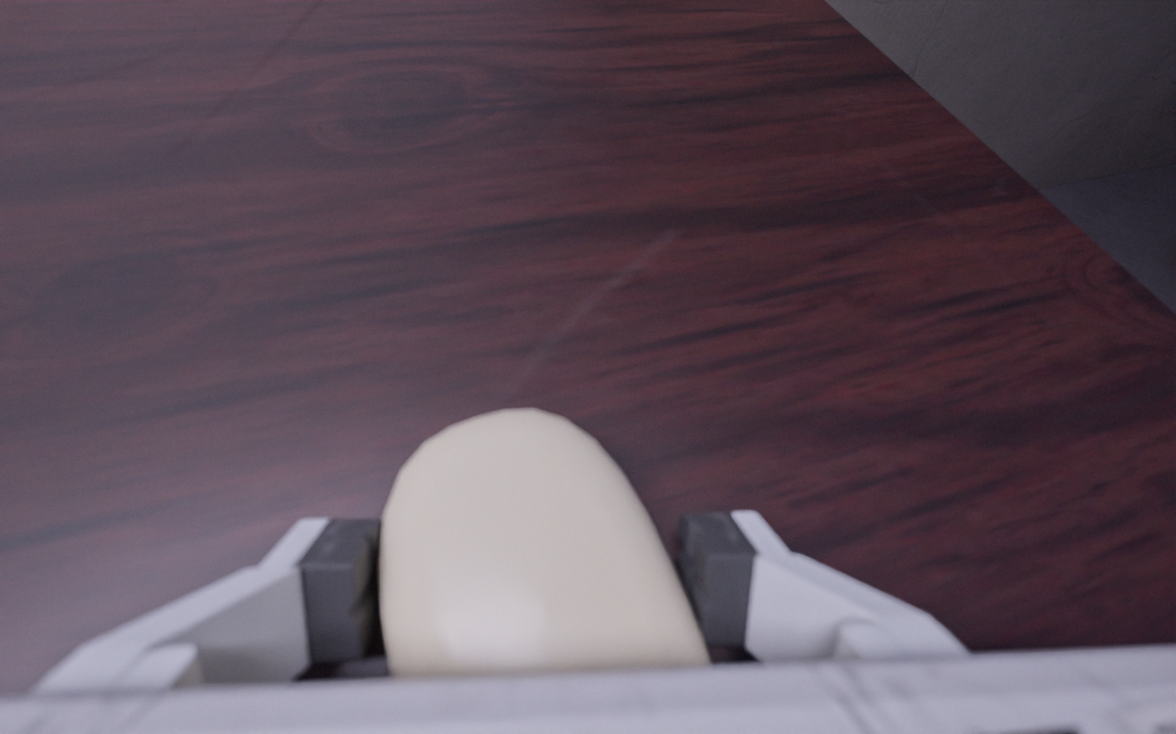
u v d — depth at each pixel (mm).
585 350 137
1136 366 155
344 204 156
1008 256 176
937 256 172
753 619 86
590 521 87
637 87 209
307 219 151
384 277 143
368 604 86
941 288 164
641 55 223
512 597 79
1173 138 1732
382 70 196
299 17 211
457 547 82
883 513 121
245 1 213
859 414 135
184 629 64
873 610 70
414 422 120
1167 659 53
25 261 133
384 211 156
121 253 138
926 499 124
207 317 130
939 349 150
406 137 176
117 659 58
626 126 194
